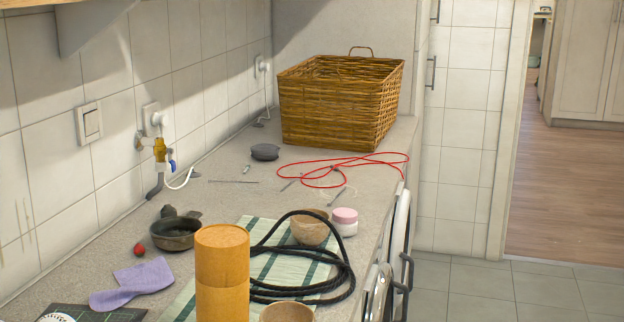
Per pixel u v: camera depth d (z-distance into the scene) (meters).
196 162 1.833
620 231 3.488
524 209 3.788
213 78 1.928
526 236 3.417
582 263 3.116
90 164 1.318
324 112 1.939
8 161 1.075
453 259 3.146
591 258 3.169
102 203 1.377
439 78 2.938
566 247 3.289
